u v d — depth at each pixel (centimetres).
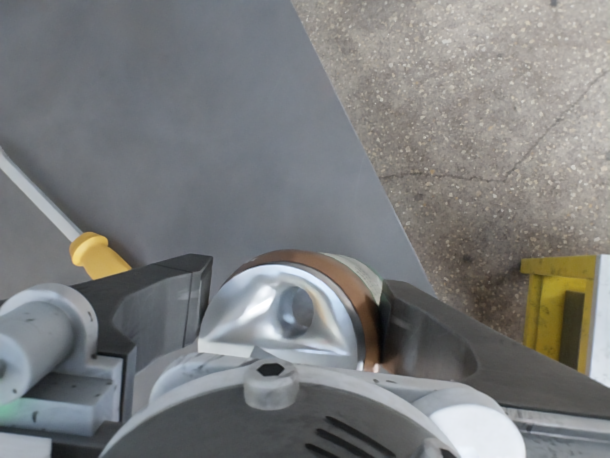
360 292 14.3
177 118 29.7
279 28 28.2
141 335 11.6
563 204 100.7
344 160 26.1
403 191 111.3
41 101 33.3
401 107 113.5
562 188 101.1
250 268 15.0
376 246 25.1
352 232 25.6
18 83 34.1
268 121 27.8
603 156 99.4
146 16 31.3
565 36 104.0
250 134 28.0
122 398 8.0
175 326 13.1
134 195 30.1
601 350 55.9
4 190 33.5
